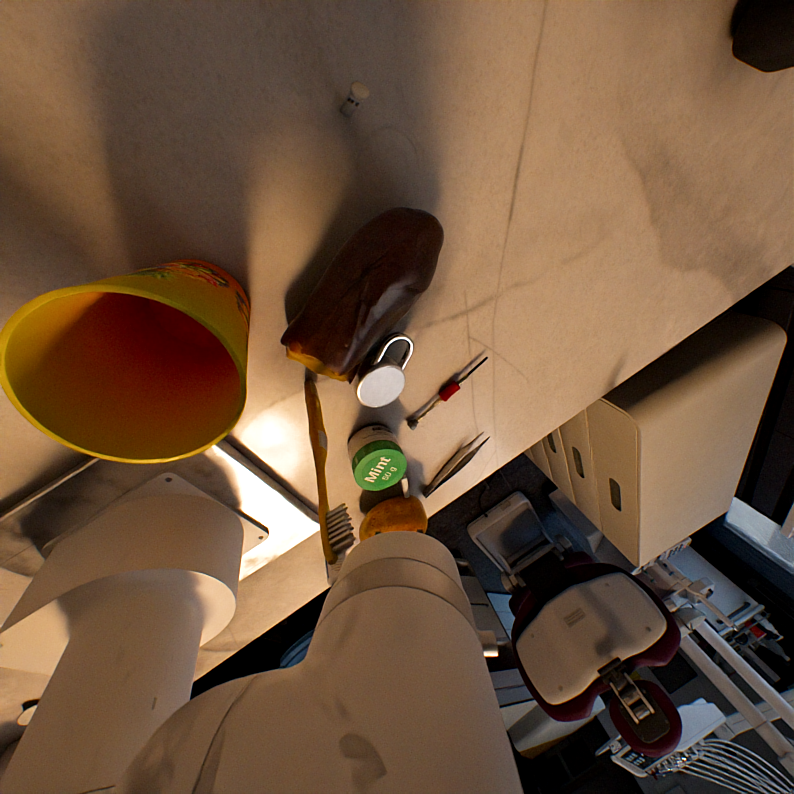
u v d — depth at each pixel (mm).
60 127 172
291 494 342
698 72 267
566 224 296
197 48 174
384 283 210
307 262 242
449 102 222
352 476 362
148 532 243
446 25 202
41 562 275
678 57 256
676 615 1495
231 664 1662
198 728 93
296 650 975
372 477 313
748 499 1375
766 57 248
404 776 72
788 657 2788
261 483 308
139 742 173
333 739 81
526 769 4035
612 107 258
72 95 168
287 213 223
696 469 848
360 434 323
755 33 237
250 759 82
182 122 186
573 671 1224
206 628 271
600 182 286
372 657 101
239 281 234
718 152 310
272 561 388
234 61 181
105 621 210
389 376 276
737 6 252
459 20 203
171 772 84
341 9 184
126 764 164
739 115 298
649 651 1176
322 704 91
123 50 166
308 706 91
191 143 191
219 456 280
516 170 258
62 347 141
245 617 423
